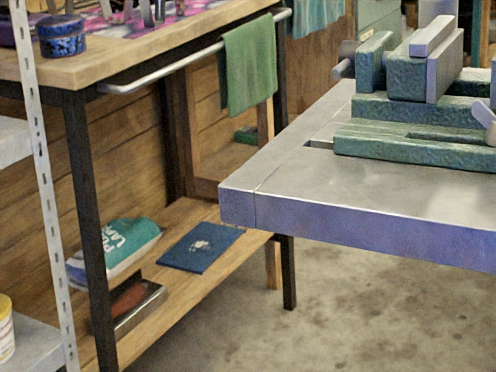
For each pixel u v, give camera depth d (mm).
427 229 382
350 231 405
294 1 2299
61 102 1553
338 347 2264
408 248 391
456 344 2227
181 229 2410
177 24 1771
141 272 2190
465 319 2333
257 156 476
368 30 2929
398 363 2173
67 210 2257
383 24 3043
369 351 2233
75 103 1539
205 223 2409
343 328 2347
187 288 2088
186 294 2061
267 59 1960
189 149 2627
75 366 1698
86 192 1595
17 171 2084
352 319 2385
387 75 466
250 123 3060
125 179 2459
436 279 2547
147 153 2537
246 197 433
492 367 2123
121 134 2420
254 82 1931
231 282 2649
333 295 2516
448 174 426
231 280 2661
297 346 2286
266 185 435
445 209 388
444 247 380
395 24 3146
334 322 2379
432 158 435
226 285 2634
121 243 2199
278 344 2304
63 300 1642
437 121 460
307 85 3052
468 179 418
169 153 2569
